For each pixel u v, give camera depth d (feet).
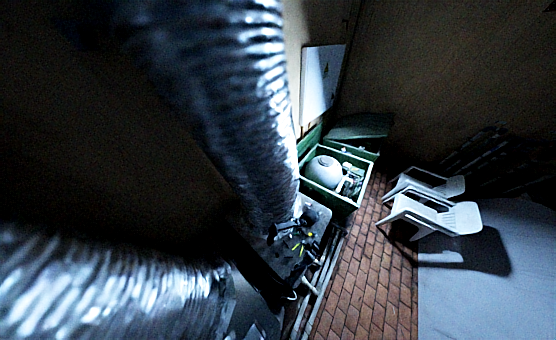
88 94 1.798
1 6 1.211
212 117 1.504
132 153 2.435
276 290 4.914
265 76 1.490
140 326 1.589
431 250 5.106
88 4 0.932
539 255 3.380
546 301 2.914
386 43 6.420
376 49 6.770
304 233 4.346
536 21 4.084
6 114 1.425
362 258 5.433
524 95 4.997
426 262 4.952
